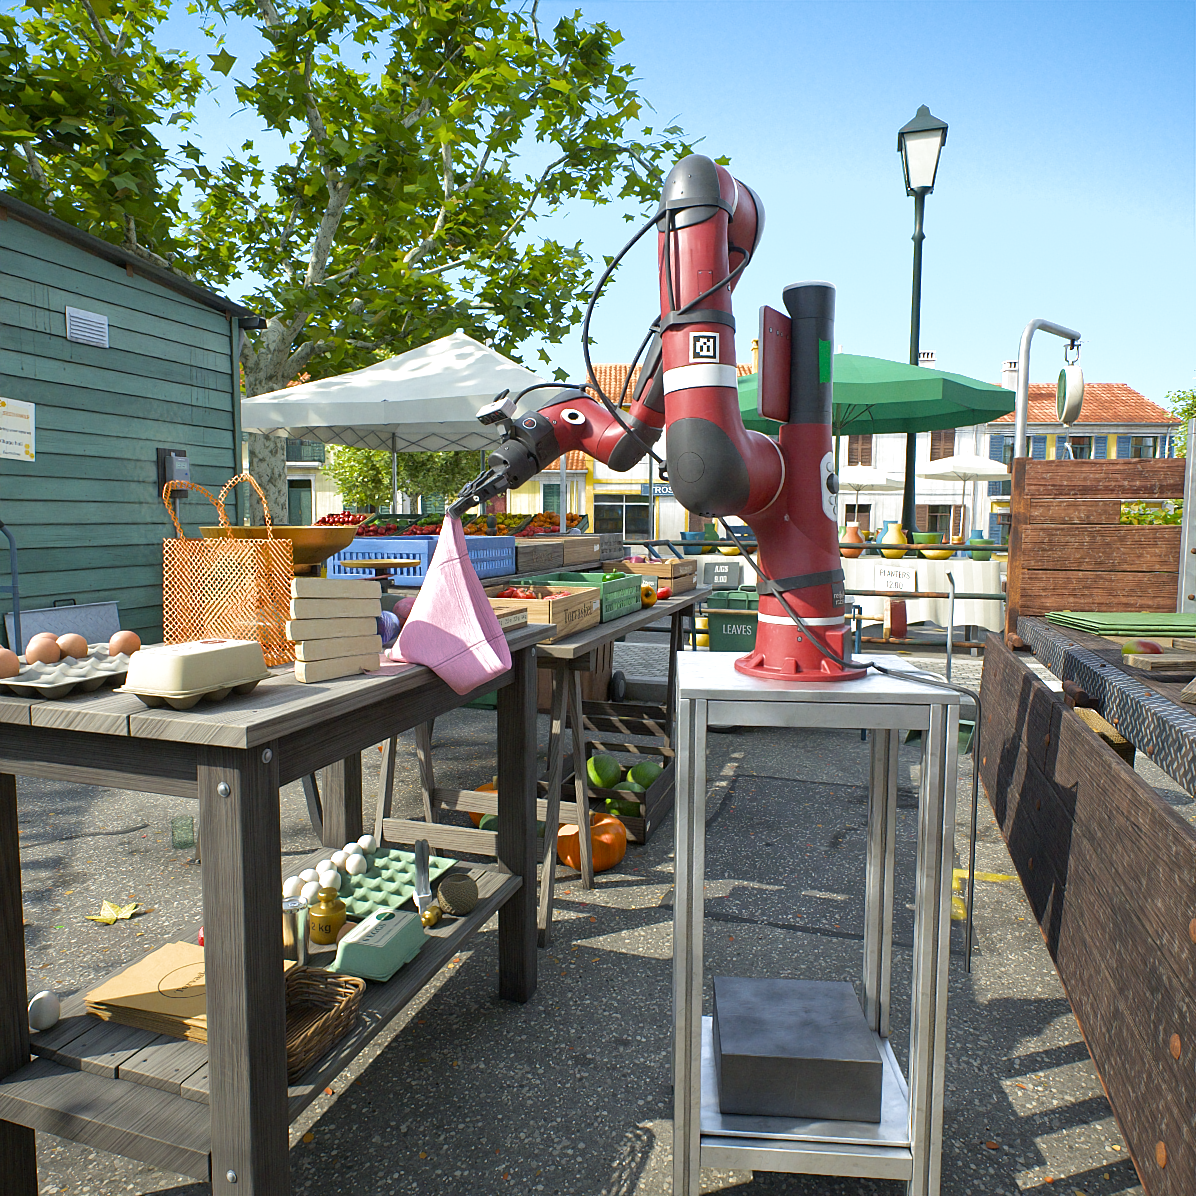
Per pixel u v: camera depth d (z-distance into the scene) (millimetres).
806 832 2934
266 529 1427
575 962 2070
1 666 1119
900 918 2306
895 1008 1882
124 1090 1190
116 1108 1154
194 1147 1084
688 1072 1277
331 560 2197
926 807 1211
